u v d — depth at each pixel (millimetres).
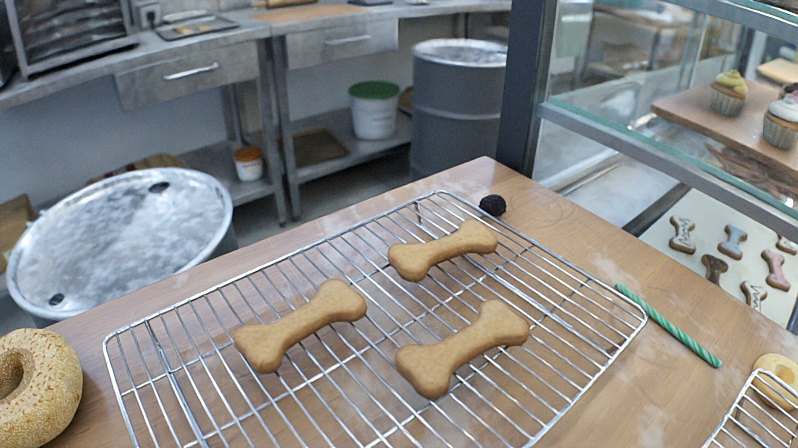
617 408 288
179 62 1346
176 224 784
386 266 380
